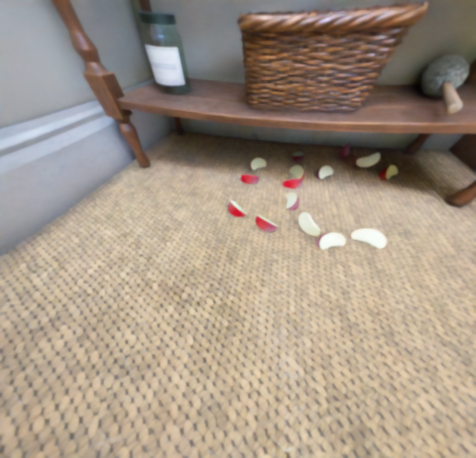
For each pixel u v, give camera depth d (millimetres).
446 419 244
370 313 315
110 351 277
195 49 634
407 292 341
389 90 536
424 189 544
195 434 226
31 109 406
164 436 226
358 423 235
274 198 518
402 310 320
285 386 252
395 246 409
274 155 692
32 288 340
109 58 547
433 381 264
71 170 467
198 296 327
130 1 598
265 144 754
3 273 360
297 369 263
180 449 220
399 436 232
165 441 224
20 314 313
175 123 766
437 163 636
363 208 491
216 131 798
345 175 598
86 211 470
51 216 444
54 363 271
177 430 228
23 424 238
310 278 353
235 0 544
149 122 694
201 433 226
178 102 478
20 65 389
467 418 246
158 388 250
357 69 376
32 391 254
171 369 262
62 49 446
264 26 342
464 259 391
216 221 454
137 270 361
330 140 731
